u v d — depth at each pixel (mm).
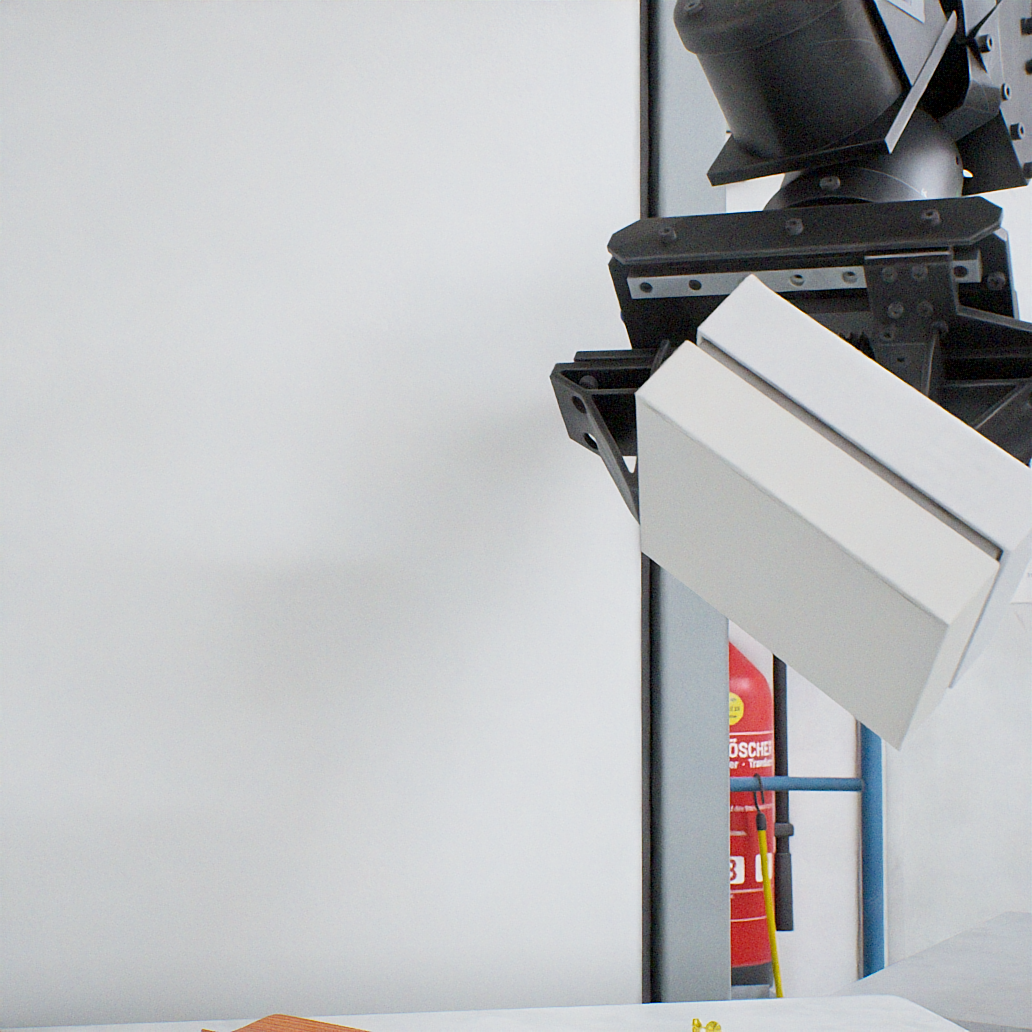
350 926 822
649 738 872
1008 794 2401
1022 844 2400
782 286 487
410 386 845
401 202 850
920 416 396
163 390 823
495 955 834
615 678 854
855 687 442
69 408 814
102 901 802
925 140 545
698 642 863
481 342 853
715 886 857
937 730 2387
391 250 847
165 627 816
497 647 844
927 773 2381
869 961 1918
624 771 852
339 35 850
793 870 2150
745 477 395
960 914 2376
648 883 867
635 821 852
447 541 843
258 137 839
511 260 858
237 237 834
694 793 858
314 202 842
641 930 851
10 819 797
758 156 533
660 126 879
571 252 864
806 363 405
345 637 831
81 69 825
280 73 843
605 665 854
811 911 2151
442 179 854
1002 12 561
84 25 827
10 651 802
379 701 832
